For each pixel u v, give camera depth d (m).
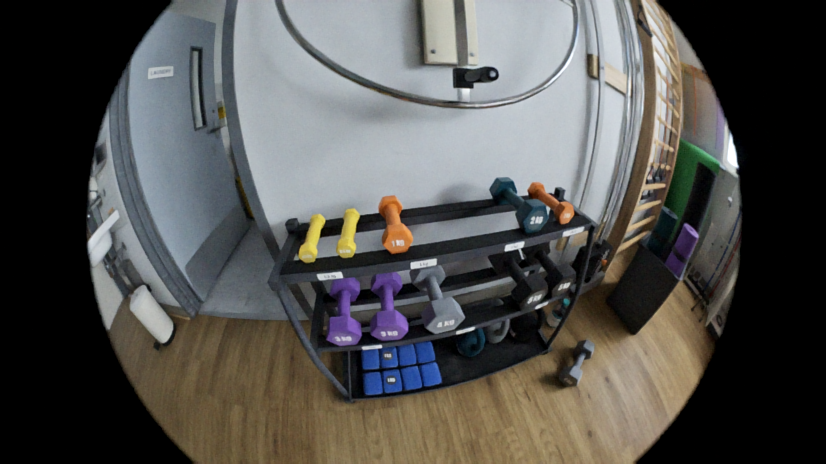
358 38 0.380
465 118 0.536
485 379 0.650
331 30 0.352
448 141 0.564
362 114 0.488
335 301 0.602
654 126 0.488
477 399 0.582
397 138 0.537
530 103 0.532
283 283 0.382
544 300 0.550
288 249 0.449
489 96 0.510
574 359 0.621
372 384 0.603
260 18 0.269
